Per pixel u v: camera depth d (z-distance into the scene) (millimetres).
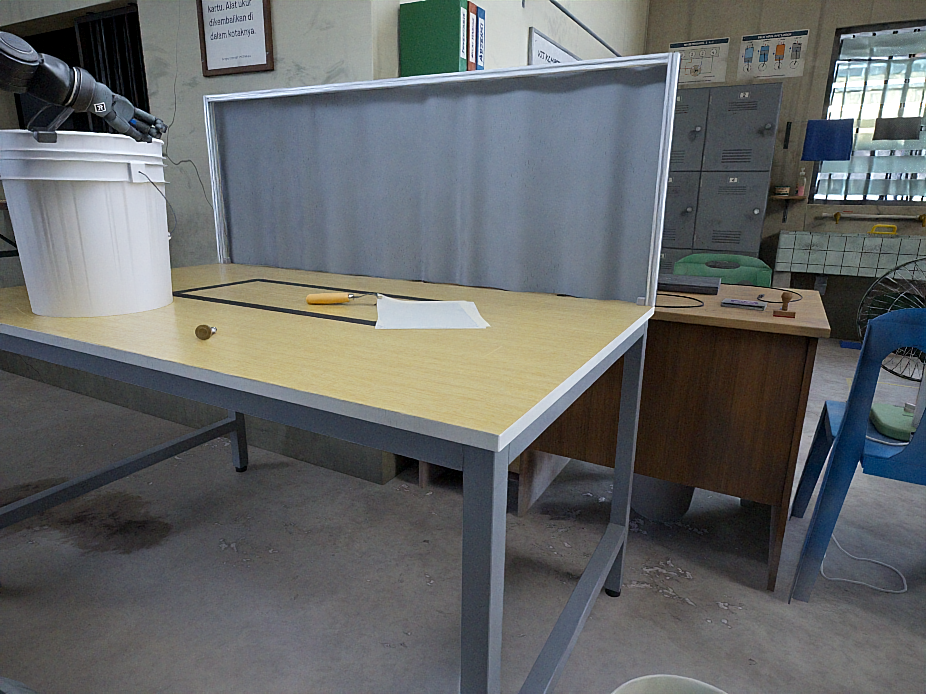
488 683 733
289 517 1908
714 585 1607
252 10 1921
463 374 838
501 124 1484
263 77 1971
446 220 1628
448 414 686
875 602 1550
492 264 1596
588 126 1378
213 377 841
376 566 1666
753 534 1853
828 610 1517
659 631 1435
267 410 816
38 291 1158
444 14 1752
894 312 1293
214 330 1045
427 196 1636
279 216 1897
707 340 1531
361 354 932
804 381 1436
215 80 2080
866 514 1980
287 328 1099
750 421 1524
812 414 2885
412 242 1701
